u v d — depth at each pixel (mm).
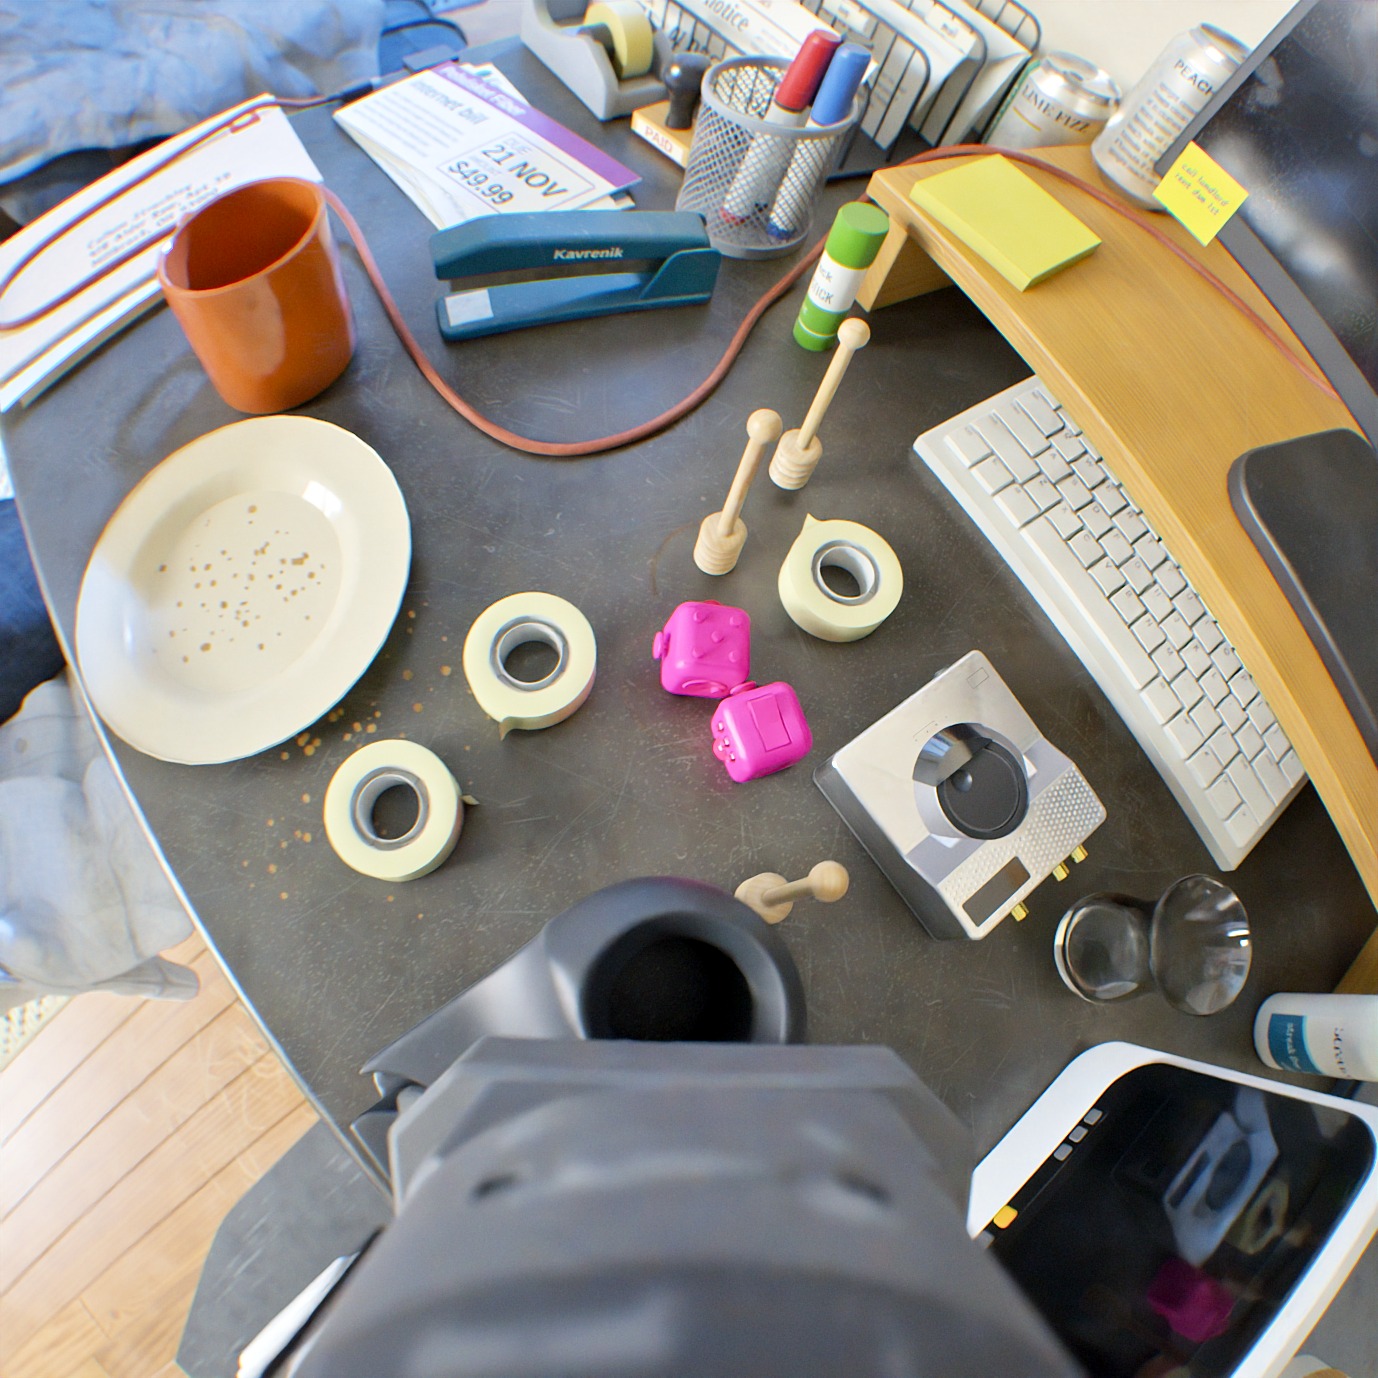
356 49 690
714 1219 57
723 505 356
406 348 319
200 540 280
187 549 278
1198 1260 229
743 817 344
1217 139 244
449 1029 247
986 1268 69
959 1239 73
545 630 312
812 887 239
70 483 261
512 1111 125
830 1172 73
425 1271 52
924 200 299
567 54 330
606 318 349
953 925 331
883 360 391
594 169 347
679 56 301
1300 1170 229
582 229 293
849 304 347
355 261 313
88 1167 779
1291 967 427
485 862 312
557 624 311
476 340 329
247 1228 713
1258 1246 217
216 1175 844
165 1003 849
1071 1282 258
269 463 284
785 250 377
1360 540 344
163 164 255
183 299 204
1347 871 450
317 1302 67
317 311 256
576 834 323
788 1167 68
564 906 319
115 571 257
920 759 332
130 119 516
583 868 323
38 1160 751
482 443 326
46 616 439
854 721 363
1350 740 338
